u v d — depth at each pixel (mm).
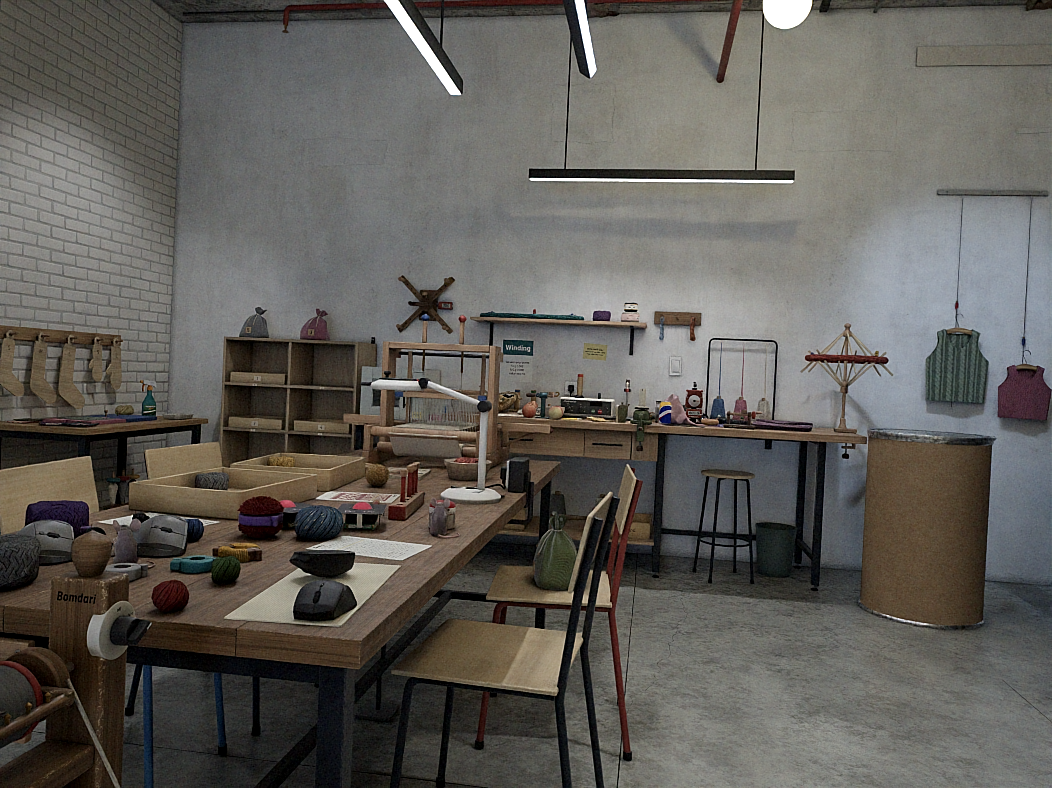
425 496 2349
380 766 2251
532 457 5251
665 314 5099
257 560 1496
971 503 3813
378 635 1163
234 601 1240
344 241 5431
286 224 5492
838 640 3562
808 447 4993
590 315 5188
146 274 5332
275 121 5498
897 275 4907
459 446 3027
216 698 2267
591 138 5176
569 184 5201
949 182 4859
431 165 5337
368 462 2991
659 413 4470
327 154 5442
